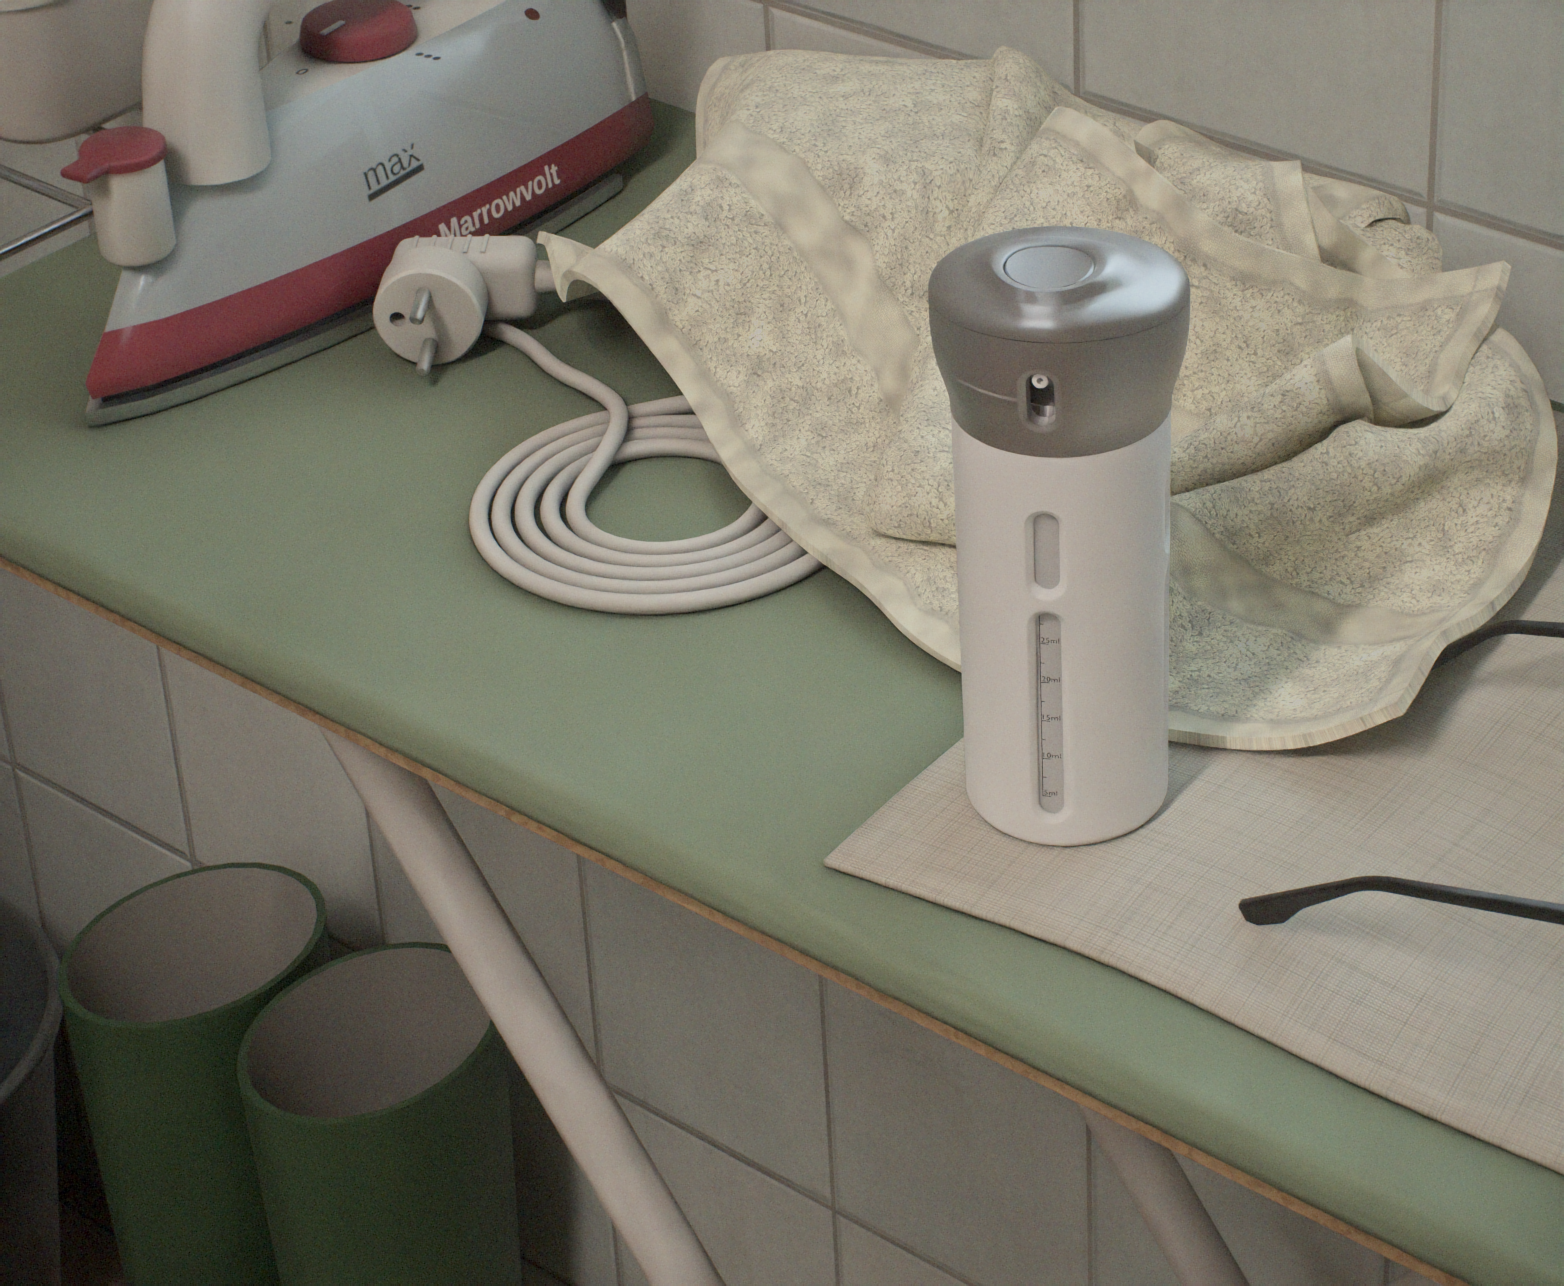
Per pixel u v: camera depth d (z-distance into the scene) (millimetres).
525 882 1826
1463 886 987
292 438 1217
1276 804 1022
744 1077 1774
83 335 1283
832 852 1008
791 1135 1769
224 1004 1923
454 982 1827
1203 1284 1378
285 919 1894
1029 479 947
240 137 1225
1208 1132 918
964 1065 1660
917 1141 1706
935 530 1113
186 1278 1865
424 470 1196
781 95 1231
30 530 1174
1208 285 1132
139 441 1218
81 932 1843
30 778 2107
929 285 947
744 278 1194
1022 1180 1667
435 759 1070
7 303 1305
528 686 1087
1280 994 950
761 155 1201
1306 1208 922
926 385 1135
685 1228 1249
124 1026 1779
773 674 1088
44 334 1284
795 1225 1799
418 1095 1728
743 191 1195
